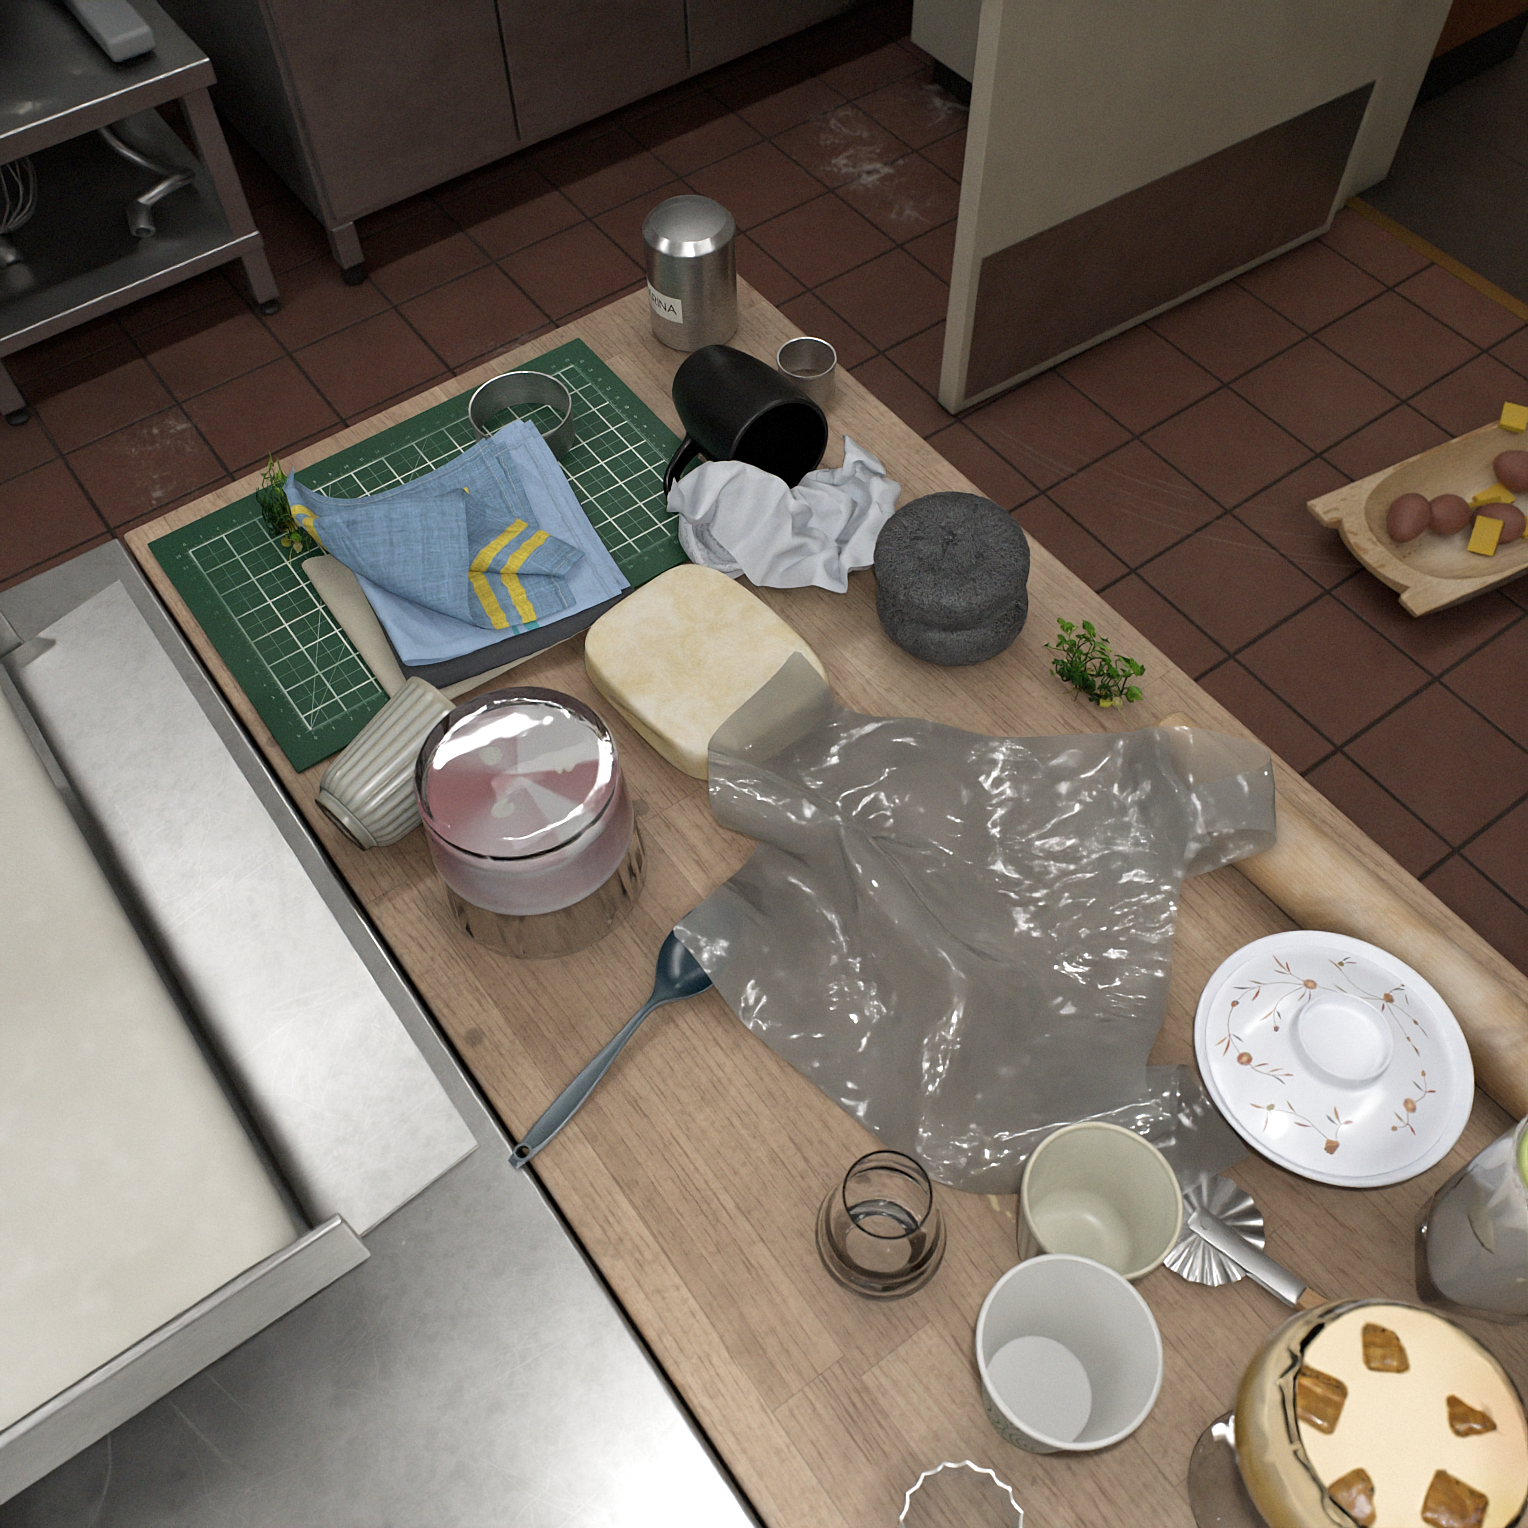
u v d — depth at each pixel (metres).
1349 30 2.238
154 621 1.008
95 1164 0.660
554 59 2.491
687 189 2.725
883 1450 0.713
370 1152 0.697
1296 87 2.265
